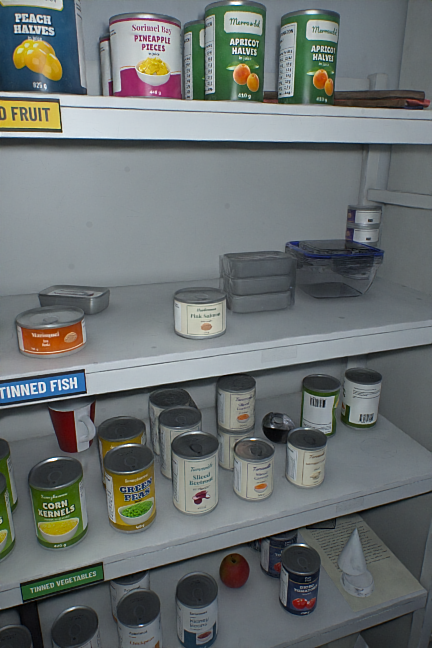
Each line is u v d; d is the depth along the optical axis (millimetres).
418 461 913
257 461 777
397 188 1081
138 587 891
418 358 1077
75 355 619
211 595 860
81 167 858
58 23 506
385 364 1187
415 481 873
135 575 898
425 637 1042
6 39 501
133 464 721
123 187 894
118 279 944
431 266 1011
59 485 676
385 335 741
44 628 913
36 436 987
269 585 1007
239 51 572
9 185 828
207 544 749
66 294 793
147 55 540
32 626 836
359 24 983
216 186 953
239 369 670
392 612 975
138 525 734
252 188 980
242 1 556
